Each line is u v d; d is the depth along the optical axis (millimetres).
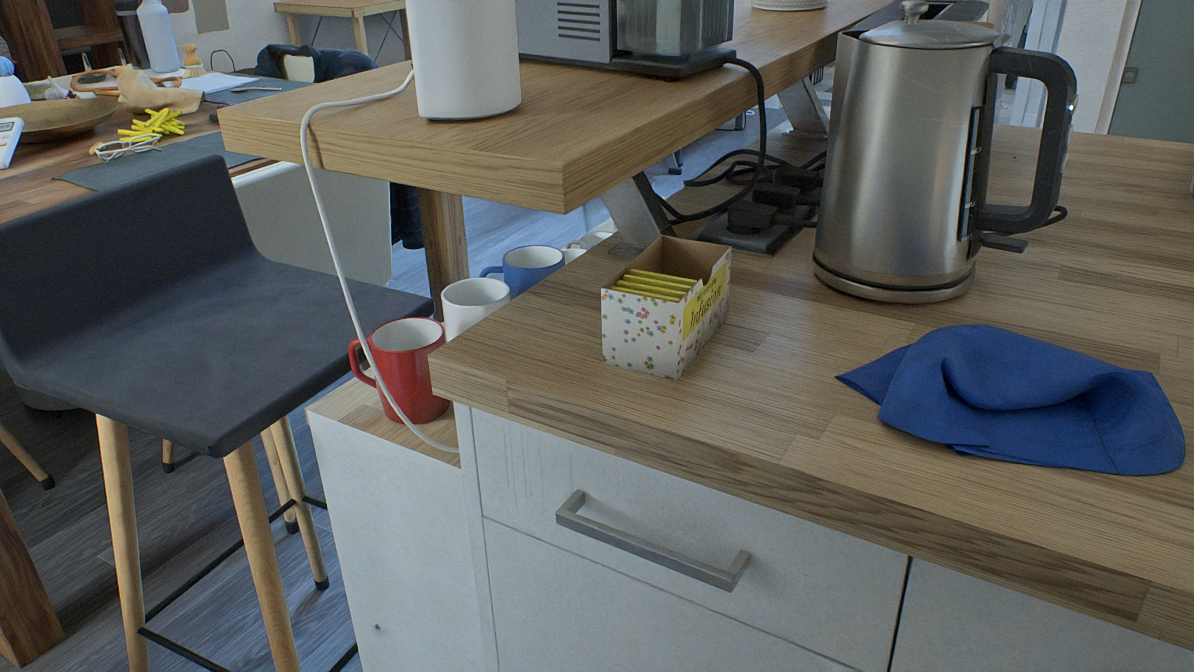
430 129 711
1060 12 3135
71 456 2154
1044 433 600
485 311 981
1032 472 572
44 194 1611
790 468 583
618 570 756
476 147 659
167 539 1868
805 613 660
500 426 759
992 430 609
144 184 1192
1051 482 562
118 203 1160
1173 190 1060
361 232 1836
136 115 2167
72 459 2142
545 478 756
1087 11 2273
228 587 1734
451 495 889
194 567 1788
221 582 1747
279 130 763
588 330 769
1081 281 834
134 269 1185
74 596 1723
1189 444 595
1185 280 830
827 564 629
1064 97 697
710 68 877
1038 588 522
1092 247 908
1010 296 809
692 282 696
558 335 762
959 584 577
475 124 722
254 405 976
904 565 594
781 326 767
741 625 703
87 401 1004
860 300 809
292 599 1701
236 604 1692
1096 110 2355
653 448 642
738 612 698
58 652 1596
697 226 992
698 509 674
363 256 1869
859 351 723
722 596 700
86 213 1123
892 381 627
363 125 729
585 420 668
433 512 919
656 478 684
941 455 591
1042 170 728
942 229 761
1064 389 603
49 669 1562
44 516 1948
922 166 739
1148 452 572
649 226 904
